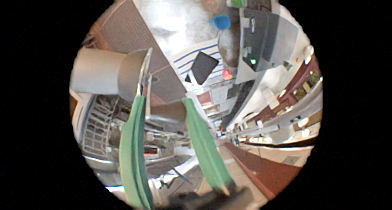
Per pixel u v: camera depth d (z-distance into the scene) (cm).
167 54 34.5
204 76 51.0
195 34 28.1
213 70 47.5
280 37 5.5
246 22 10.6
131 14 32.0
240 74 31.6
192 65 41.9
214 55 39.7
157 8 13.2
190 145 693.7
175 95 209.1
